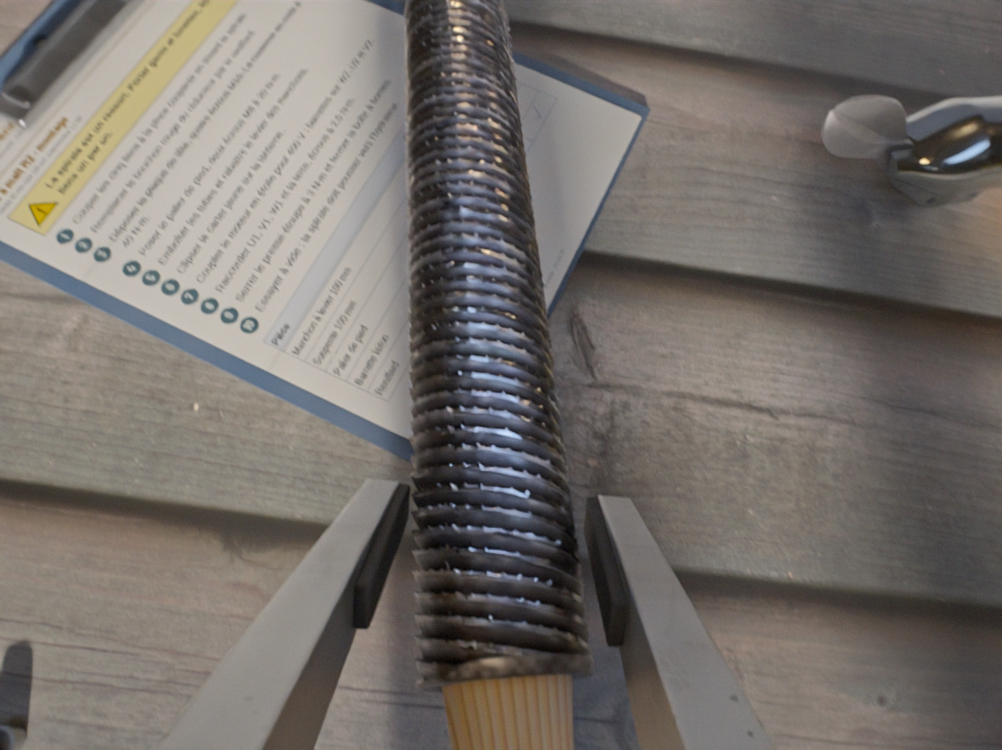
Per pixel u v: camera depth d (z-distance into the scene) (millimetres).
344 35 361
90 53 342
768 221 348
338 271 316
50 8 354
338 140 339
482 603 87
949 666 282
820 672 278
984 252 353
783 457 307
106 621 263
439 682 86
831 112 277
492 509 93
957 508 305
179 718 53
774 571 290
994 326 338
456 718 85
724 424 310
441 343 107
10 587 264
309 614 70
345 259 318
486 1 151
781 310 331
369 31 364
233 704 55
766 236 345
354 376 300
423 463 102
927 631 286
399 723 260
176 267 310
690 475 301
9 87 326
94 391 292
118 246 312
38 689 253
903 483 307
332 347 304
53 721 250
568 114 355
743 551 292
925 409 320
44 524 273
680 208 346
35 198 316
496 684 84
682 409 311
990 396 325
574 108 357
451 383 104
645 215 343
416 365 113
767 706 272
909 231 353
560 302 324
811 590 288
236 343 301
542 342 112
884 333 332
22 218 313
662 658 66
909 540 299
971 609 291
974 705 278
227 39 355
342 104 347
